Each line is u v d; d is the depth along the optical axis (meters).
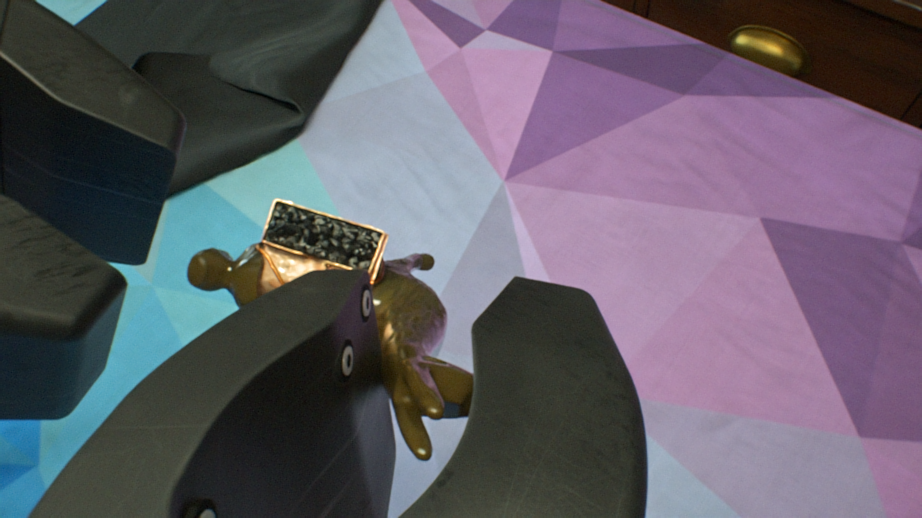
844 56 0.729
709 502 0.423
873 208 0.505
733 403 0.449
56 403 0.157
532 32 0.626
